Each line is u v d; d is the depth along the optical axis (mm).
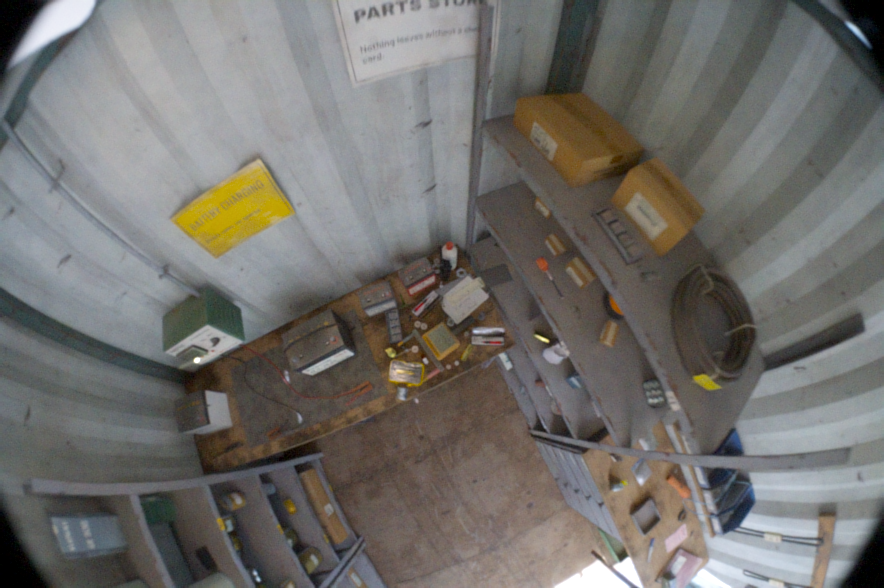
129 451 580
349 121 665
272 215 752
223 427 1072
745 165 370
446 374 1201
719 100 352
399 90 614
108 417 529
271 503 1226
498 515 1607
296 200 804
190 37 242
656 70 457
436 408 1945
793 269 320
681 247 580
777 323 393
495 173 1158
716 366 389
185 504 605
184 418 907
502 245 1036
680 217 473
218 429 1065
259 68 391
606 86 674
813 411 240
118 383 679
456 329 1238
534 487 1679
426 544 1526
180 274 730
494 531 1555
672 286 537
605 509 927
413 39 492
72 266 340
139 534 263
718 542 559
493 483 1711
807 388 284
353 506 1645
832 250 186
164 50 213
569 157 600
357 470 1762
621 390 793
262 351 1250
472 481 1724
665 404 669
